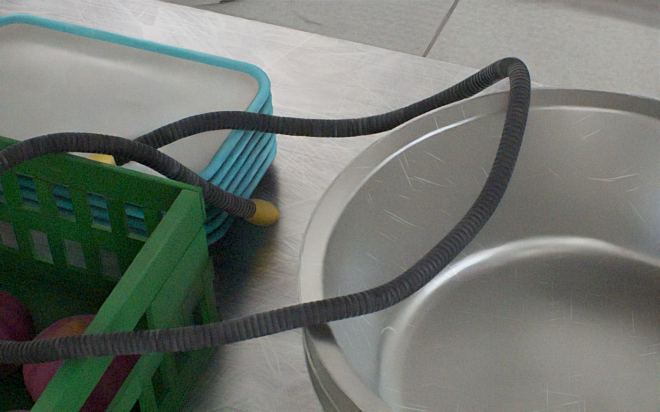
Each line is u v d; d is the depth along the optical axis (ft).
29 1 4.559
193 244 3.292
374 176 3.228
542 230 3.472
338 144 4.033
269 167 3.984
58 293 3.668
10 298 3.460
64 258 3.610
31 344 2.950
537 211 3.451
